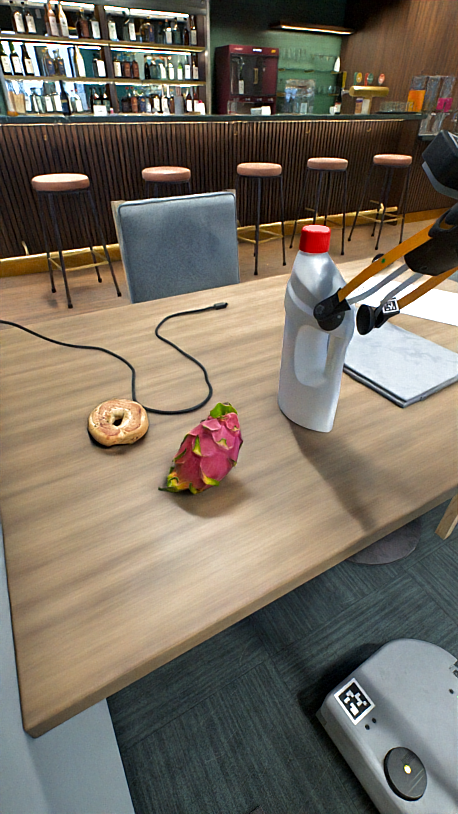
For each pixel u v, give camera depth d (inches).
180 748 34.70
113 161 124.99
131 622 15.24
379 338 32.45
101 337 33.88
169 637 14.81
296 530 18.58
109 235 136.11
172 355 31.51
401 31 199.52
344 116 143.30
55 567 17.03
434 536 51.96
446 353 30.55
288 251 153.37
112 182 128.59
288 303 21.60
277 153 150.18
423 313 37.99
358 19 217.59
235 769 33.62
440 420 25.15
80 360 30.82
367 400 26.82
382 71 214.30
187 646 15.19
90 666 14.04
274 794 32.41
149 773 33.39
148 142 126.91
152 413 25.57
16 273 129.86
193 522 18.90
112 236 136.82
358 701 32.26
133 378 28.40
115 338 33.75
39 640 14.71
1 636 13.89
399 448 23.07
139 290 50.46
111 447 23.01
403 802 27.65
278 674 39.26
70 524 18.78
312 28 210.02
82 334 34.30
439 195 190.72
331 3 217.13
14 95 101.24
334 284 19.51
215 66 206.46
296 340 21.91
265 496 20.18
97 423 23.04
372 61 217.61
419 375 28.04
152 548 17.78
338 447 23.11
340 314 18.66
